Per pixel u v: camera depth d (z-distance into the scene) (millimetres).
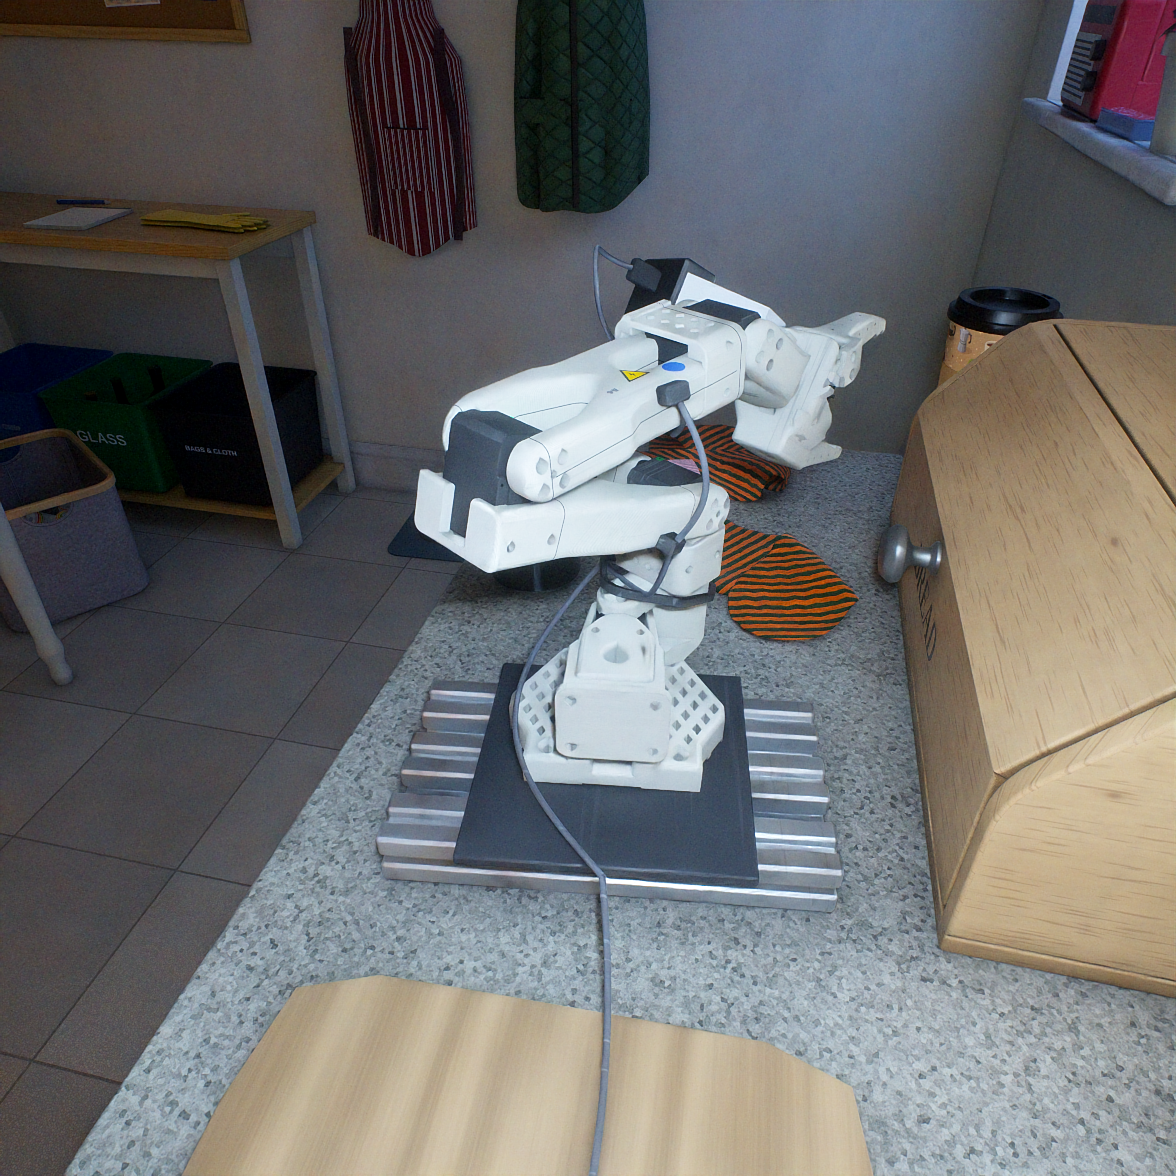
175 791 1643
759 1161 301
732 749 436
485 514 307
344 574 2260
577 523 334
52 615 2055
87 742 1750
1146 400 472
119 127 2222
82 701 1850
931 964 379
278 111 2110
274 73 2063
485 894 407
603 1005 363
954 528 484
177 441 2272
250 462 2259
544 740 417
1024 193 1616
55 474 2305
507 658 552
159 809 1607
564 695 370
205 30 2026
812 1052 347
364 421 2553
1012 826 333
